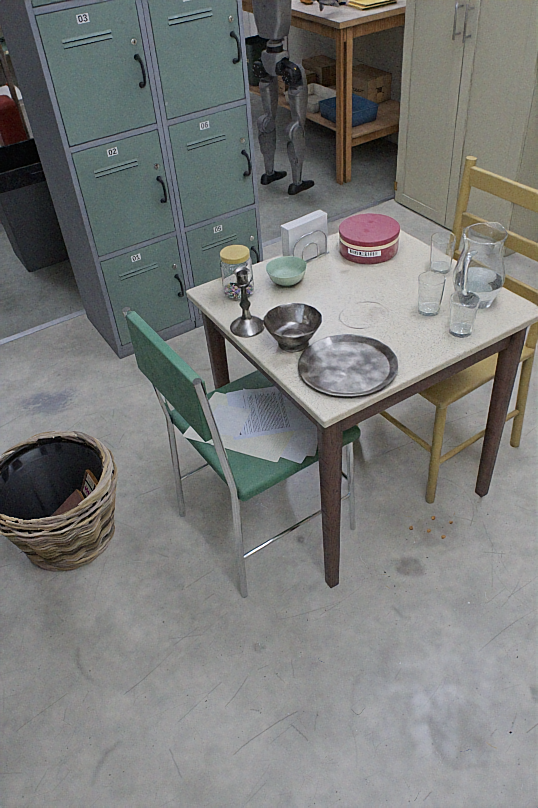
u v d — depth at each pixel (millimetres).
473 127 3254
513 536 2184
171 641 1995
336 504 1838
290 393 1663
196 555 2216
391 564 2138
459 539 2190
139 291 2881
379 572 2119
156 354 1678
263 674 1901
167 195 2710
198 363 2968
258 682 1885
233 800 1668
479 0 2936
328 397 1622
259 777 1703
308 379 1666
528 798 1626
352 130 4094
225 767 1726
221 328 1891
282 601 2068
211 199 2826
